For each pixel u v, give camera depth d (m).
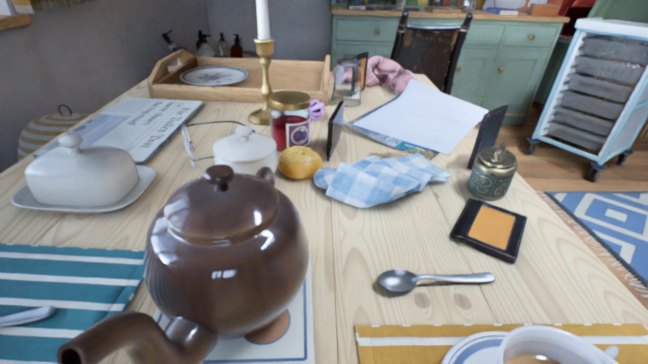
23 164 0.550
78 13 1.256
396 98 0.885
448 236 0.434
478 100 2.621
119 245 0.402
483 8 2.668
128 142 0.613
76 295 0.338
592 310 0.345
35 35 1.068
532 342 0.251
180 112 0.737
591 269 0.393
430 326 0.321
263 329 0.305
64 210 0.434
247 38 2.801
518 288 0.366
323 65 1.021
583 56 1.999
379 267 0.386
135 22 1.646
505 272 0.385
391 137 0.681
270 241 0.253
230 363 0.278
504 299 0.353
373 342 0.306
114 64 1.488
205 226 0.239
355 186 0.469
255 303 0.247
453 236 0.424
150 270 0.252
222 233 0.237
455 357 0.280
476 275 0.373
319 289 0.357
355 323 0.324
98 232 0.420
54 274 0.359
